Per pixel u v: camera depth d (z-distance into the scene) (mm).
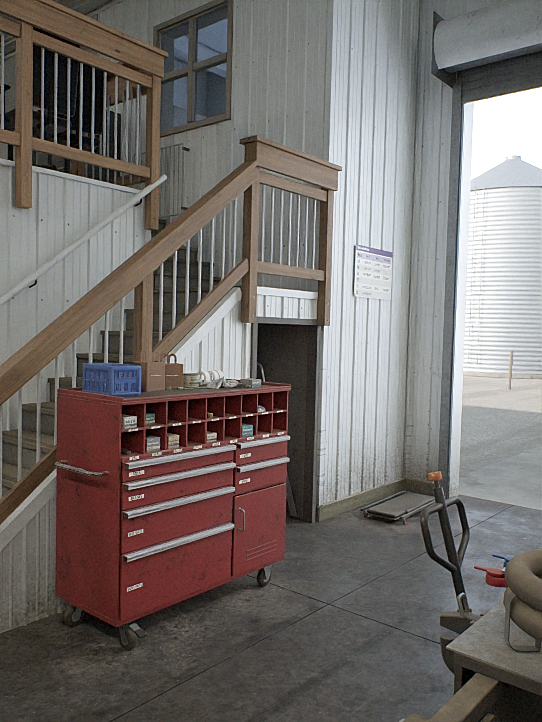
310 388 5870
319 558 4996
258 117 6331
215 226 6741
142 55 5445
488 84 6438
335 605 4147
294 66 6032
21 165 4717
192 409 3882
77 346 5276
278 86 6156
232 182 4691
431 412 7002
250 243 4943
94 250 5353
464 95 6600
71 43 5194
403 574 4709
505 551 5268
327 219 5695
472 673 1516
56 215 5068
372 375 6577
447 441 6779
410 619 3972
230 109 6541
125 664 3358
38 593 3828
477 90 6511
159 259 4218
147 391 3818
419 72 6960
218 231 6717
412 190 7011
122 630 3496
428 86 6940
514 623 1564
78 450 3582
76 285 5240
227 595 4259
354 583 4517
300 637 3702
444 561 2387
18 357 3549
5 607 3677
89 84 5679
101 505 3453
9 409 4835
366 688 3190
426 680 3278
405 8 6701
